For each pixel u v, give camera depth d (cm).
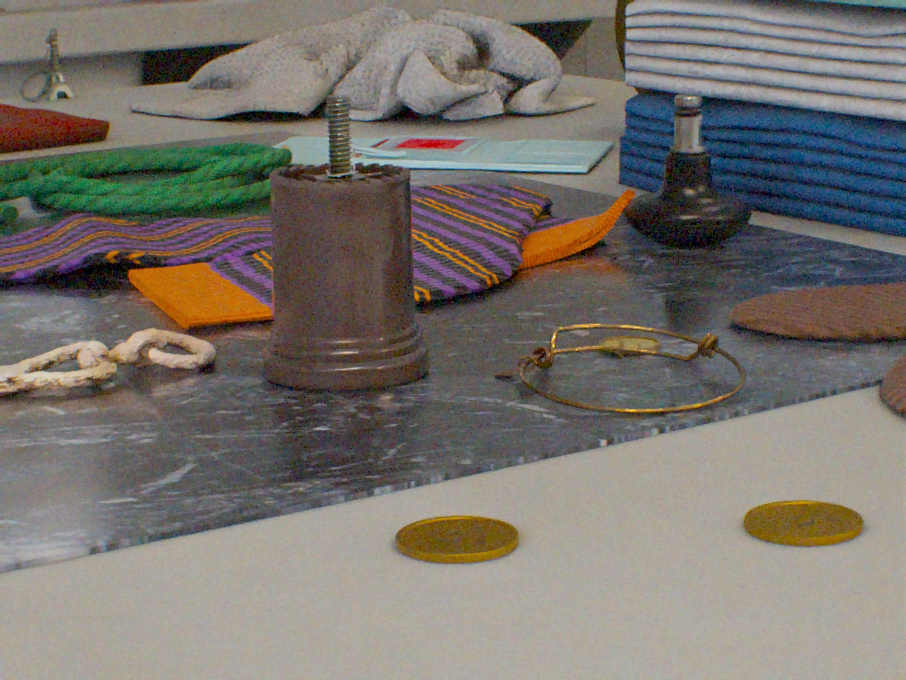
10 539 45.4
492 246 75.8
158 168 102.8
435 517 46.6
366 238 57.9
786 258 77.0
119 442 53.3
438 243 77.0
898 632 39.3
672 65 91.6
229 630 40.3
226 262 75.2
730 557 44.0
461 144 108.3
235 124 123.1
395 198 58.3
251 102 123.0
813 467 50.6
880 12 83.7
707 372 59.7
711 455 51.8
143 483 49.6
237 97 125.8
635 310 68.3
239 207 91.0
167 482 49.7
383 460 51.4
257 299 69.0
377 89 123.9
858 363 60.4
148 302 70.9
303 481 49.7
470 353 62.6
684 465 51.0
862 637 39.1
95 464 51.3
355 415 55.7
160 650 39.2
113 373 59.6
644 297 70.3
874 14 83.5
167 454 52.1
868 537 45.1
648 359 61.4
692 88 90.9
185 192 92.3
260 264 74.6
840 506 46.7
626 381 58.8
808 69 84.9
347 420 55.2
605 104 130.2
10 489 49.2
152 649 39.3
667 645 39.1
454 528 45.8
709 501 48.0
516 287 72.4
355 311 58.3
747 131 88.0
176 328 66.8
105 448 52.8
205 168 94.1
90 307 70.3
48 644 39.5
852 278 73.0
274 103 122.7
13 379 58.2
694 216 78.1
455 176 99.0
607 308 68.7
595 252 78.7
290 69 123.6
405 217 58.9
